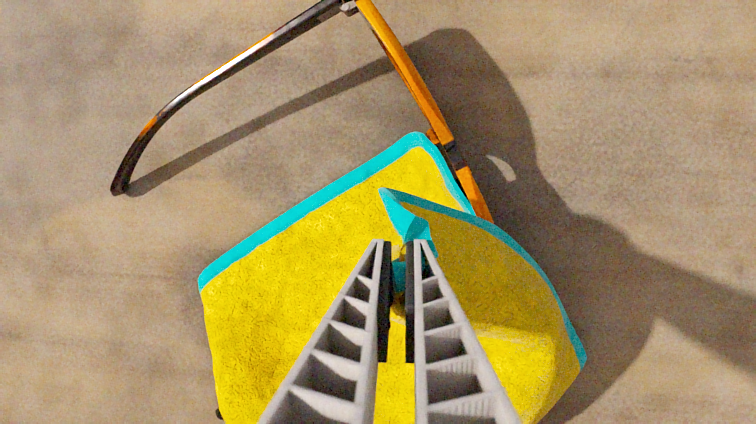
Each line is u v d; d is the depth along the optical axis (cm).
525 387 18.2
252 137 24.4
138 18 24.9
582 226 22.5
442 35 23.0
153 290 25.3
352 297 11.1
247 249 24.3
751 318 21.7
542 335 16.8
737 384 21.9
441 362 9.0
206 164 24.7
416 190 23.1
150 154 25.1
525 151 22.7
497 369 18.5
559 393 20.5
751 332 21.7
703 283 21.9
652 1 21.8
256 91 24.3
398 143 22.9
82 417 26.1
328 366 9.2
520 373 18.1
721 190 21.7
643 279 22.3
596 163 22.4
